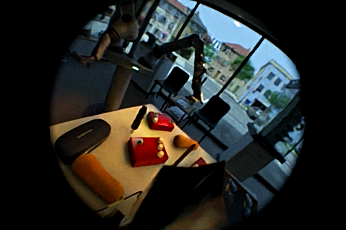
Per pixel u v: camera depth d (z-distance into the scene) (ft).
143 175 1.051
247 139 5.216
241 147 5.160
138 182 0.971
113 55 2.814
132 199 0.832
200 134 7.900
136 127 1.301
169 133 1.806
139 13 8.673
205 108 7.253
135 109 1.805
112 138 1.173
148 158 1.092
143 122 1.666
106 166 0.921
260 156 4.555
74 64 5.903
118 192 0.705
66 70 5.075
